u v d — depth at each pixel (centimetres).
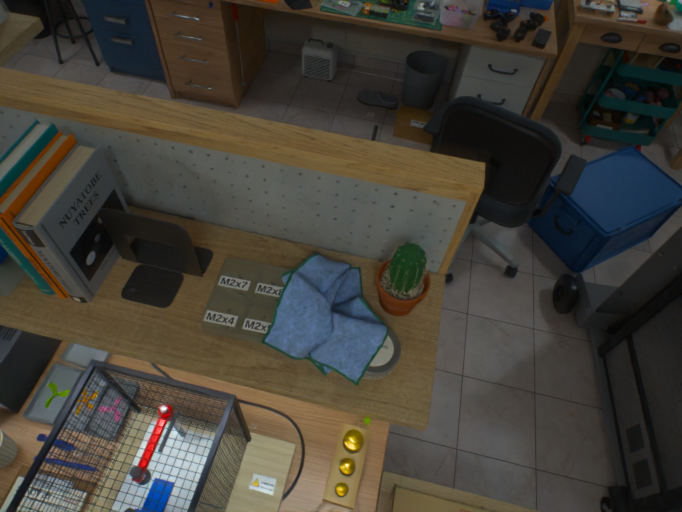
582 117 293.1
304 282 62.2
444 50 312.6
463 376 204.7
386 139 290.8
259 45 314.0
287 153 58.9
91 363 81.5
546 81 265.7
